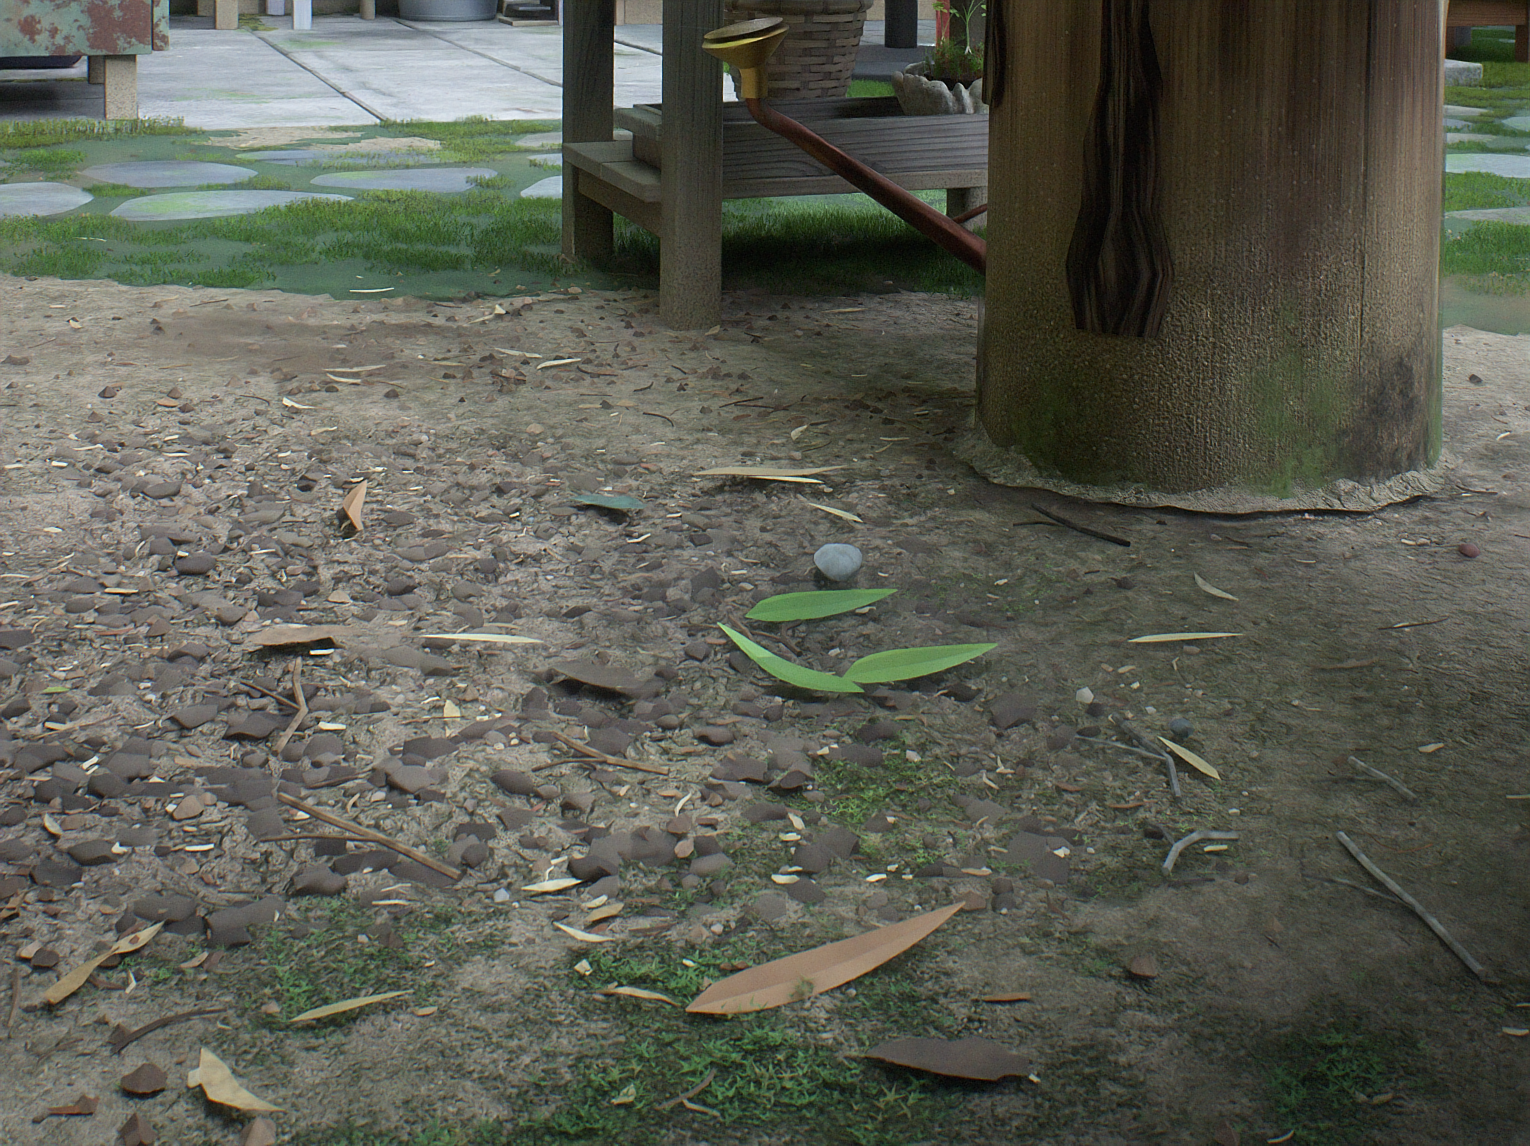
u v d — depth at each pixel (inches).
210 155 99.60
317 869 29.77
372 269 72.43
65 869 29.39
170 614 39.75
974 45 72.54
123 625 39.47
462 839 30.84
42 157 97.89
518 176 94.84
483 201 87.69
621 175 67.63
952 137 69.07
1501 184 95.44
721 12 64.00
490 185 92.08
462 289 69.53
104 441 51.77
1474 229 83.11
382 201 85.40
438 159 98.33
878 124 68.06
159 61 147.30
